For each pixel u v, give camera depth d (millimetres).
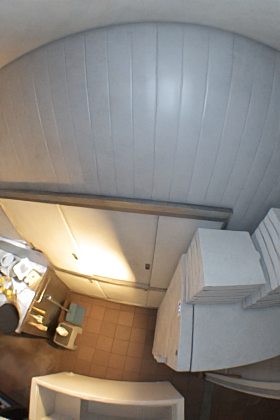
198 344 474
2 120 479
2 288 1041
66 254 1168
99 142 533
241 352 407
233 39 218
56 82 382
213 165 521
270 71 246
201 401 854
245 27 149
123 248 988
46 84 385
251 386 448
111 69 352
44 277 1362
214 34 224
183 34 248
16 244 1266
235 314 550
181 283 712
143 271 1172
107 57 325
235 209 632
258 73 268
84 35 267
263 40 171
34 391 526
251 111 360
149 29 250
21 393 703
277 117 339
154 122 459
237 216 656
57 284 1657
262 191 542
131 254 1023
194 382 1086
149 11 174
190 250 712
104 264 1201
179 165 548
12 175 702
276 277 400
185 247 843
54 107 448
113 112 452
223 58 273
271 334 427
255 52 223
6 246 1381
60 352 1352
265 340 415
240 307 571
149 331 1669
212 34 226
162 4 140
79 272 1388
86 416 620
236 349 424
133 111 443
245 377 582
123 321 1773
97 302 1964
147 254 992
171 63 320
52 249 1166
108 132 503
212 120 417
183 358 437
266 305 523
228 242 586
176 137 481
